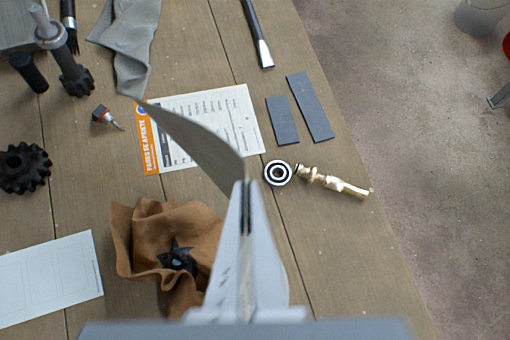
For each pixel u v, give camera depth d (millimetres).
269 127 721
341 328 87
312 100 745
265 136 713
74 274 594
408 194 1681
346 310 608
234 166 292
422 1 2126
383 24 2039
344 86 1869
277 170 689
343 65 1916
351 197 681
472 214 1670
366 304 614
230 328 86
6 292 577
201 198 658
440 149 1780
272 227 649
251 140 706
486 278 1568
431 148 1778
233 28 802
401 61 1956
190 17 804
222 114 722
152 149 684
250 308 252
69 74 664
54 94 710
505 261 1602
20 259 596
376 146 1758
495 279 1570
